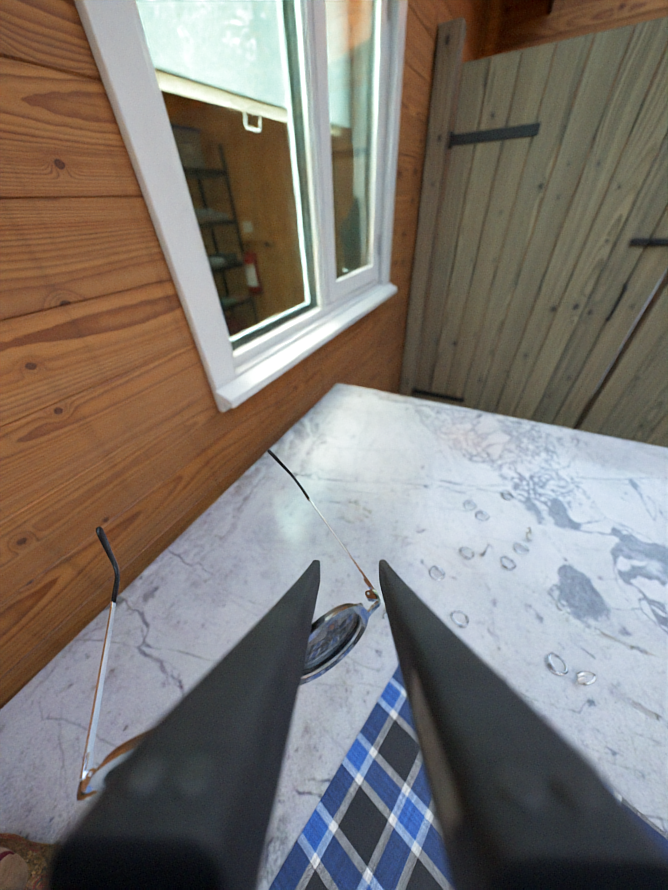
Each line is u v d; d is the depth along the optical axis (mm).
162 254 492
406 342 1930
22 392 387
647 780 291
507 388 1808
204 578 471
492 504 556
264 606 434
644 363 1462
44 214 362
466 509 550
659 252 1220
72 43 345
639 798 283
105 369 464
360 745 318
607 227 1245
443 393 2019
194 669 378
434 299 1706
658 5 1427
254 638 74
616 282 1327
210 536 531
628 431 1670
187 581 468
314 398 1083
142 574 481
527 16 1602
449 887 250
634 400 1568
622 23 1493
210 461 713
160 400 558
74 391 436
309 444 720
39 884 248
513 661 369
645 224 1194
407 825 276
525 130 1192
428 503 565
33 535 440
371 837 272
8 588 430
